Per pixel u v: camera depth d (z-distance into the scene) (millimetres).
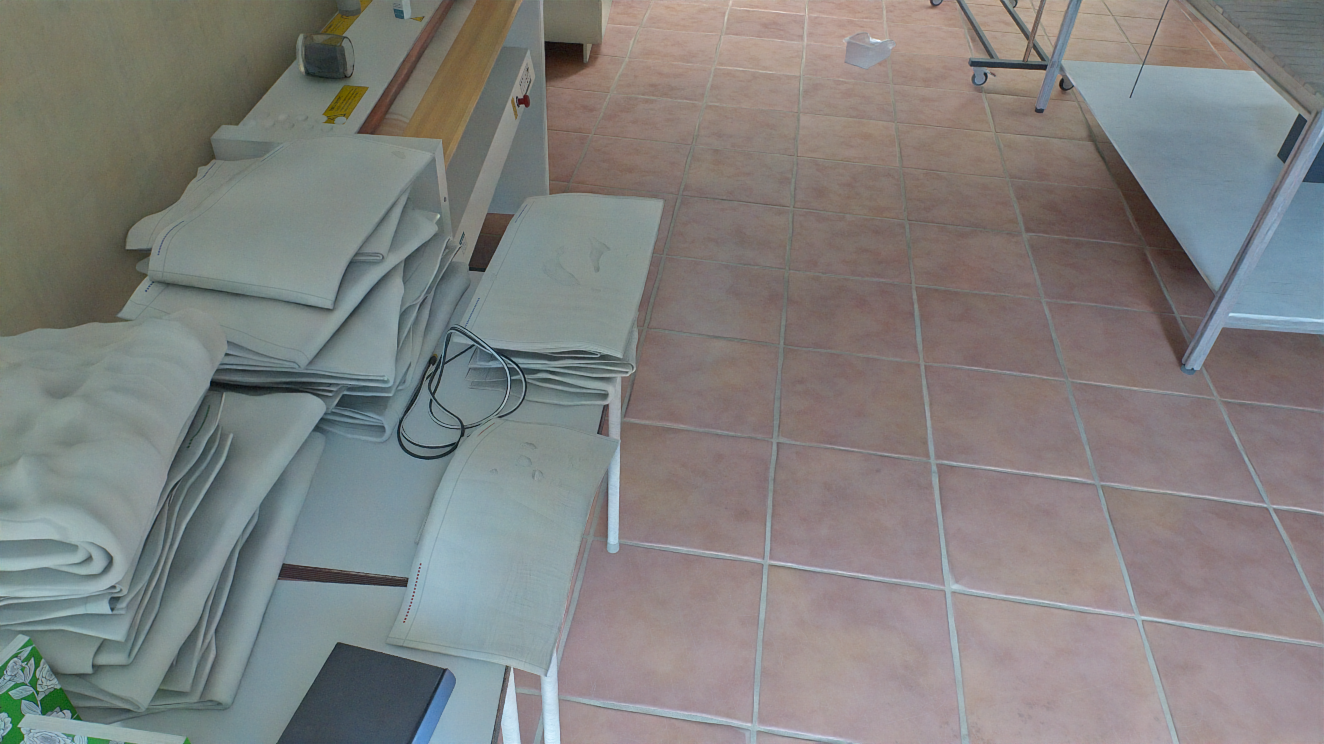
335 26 2160
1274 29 2675
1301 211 3184
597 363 1510
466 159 2340
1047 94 4218
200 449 1103
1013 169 3841
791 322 2969
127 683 983
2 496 866
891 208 3553
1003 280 3208
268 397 1276
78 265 1476
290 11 2205
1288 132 3663
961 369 2826
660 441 2528
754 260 3235
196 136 1809
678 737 1881
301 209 1445
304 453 1336
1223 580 2254
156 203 1684
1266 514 2426
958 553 2278
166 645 1011
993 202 3623
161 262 1343
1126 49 4930
